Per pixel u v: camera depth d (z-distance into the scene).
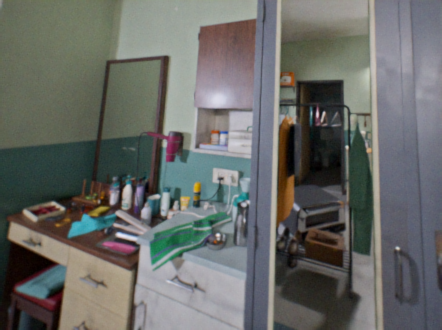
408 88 0.547
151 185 1.441
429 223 0.502
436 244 0.491
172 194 1.428
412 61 0.552
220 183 1.255
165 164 1.479
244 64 1.117
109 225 1.200
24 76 1.360
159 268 0.864
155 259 0.813
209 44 1.214
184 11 1.588
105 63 1.812
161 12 1.674
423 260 0.498
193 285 0.785
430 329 0.479
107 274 0.960
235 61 1.139
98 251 0.983
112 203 1.429
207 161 1.361
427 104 0.532
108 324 0.923
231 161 1.301
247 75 1.102
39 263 1.398
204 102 1.179
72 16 1.600
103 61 1.797
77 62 1.626
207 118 1.295
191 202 1.367
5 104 1.284
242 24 1.151
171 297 0.828
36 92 1.411
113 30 1.860
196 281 0.798
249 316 0.625
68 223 1.213
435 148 0.515
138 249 1.006
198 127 1.217
